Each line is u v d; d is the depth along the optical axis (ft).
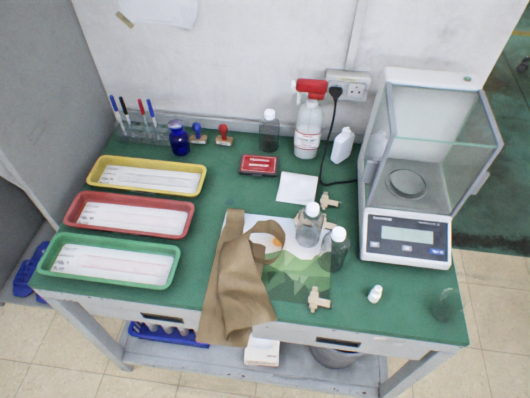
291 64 3.391
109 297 2.861
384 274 2.966
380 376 4.398
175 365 4.443
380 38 3.100
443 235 2.940
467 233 6.278
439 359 2.971
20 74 2.714
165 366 4.436
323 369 4.439
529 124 8.018
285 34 3.180
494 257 6.002
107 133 4.029
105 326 5.241
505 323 5.343
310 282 2.911
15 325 5.234
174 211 3.298
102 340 3.939
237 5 3.043
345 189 3.500
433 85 2.718
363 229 2.985
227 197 3.423
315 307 2.763
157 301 2.805
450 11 2.867
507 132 7.851
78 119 3.479
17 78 2.690
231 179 3.557
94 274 2.916
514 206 6.644
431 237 2.938
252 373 4.400
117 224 3.206
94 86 3.681
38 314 5.334
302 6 2.982
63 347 5.060
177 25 3.224
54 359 4.964
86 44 3.471
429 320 2.742
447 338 2.664
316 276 2.943
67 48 3.206
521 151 7.506
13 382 4.787
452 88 2.712
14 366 4.904
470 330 5.274
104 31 3.378
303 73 3.447
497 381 4.870
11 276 5.440
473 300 5.549
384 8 2.913
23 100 2.771
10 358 4.965
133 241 3.008
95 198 3.347
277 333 3.052
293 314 2.756
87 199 3.354
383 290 2.882
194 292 2.852
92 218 3.241
